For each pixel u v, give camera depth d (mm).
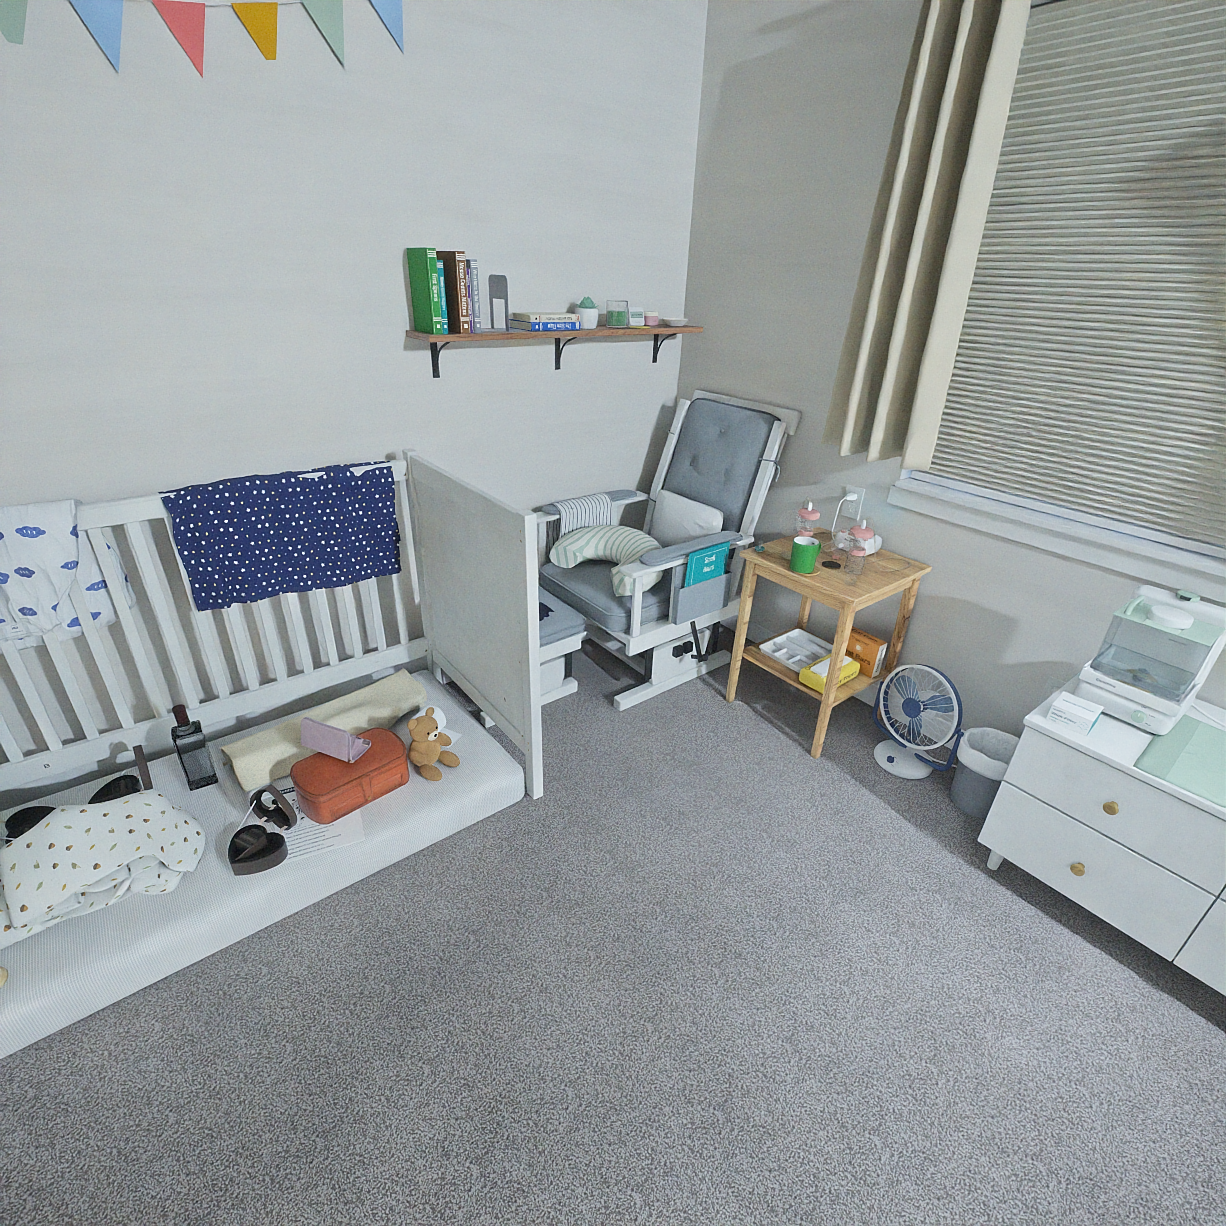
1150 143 1509
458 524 1913
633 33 2131
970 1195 1161
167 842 1478
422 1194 1138
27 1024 1296
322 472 1922
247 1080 1287
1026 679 2011
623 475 2856
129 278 1607
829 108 2018
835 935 1611
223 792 1799
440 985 1469
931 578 2166
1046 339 1773
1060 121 1631
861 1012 1444
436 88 1850
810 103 2060
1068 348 1735
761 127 2213
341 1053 1336
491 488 2472
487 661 2021
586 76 2092
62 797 1764
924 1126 1253
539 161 2106
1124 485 1728
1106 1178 1189
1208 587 1597
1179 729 1537
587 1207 1129
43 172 1450
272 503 1865
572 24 2006
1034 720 1559
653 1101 1277
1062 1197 1162
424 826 1757
